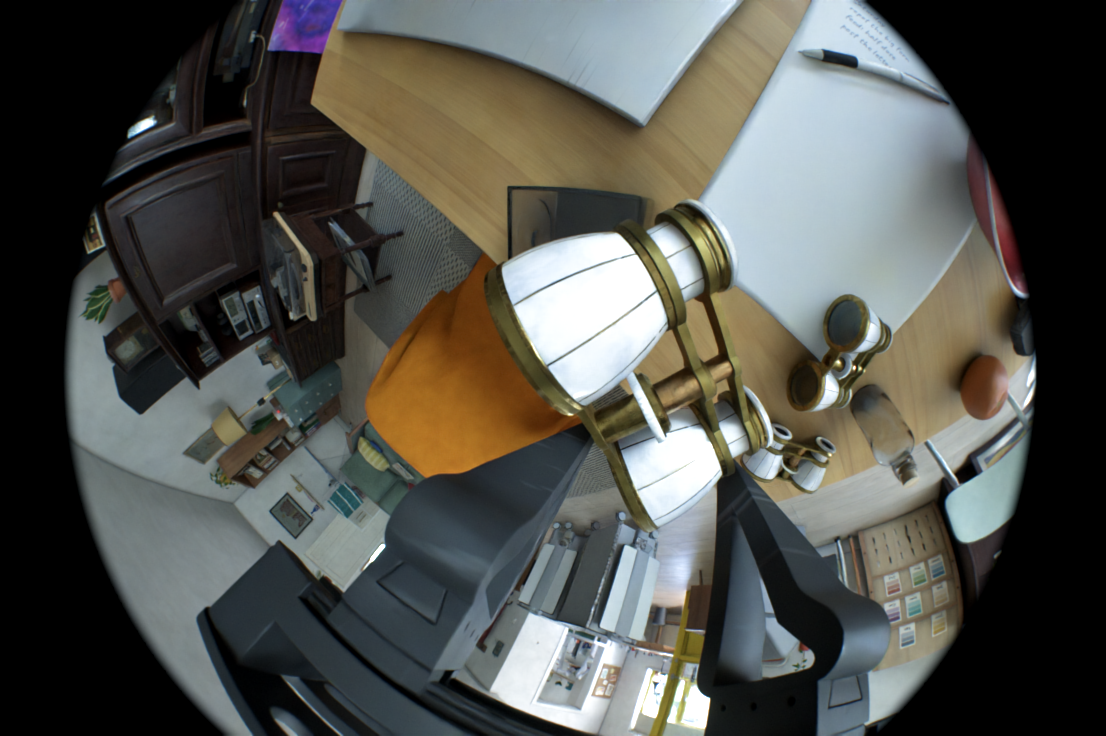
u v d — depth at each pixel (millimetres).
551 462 67
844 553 1028
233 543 1559
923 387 116
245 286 981
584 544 2131
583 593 1496
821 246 127
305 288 882
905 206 74
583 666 2899
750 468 221
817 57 52
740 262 164
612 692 2730
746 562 61
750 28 64
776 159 113
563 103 146
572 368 51
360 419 3433
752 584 56
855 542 1001
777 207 130
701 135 127
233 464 1809
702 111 116
